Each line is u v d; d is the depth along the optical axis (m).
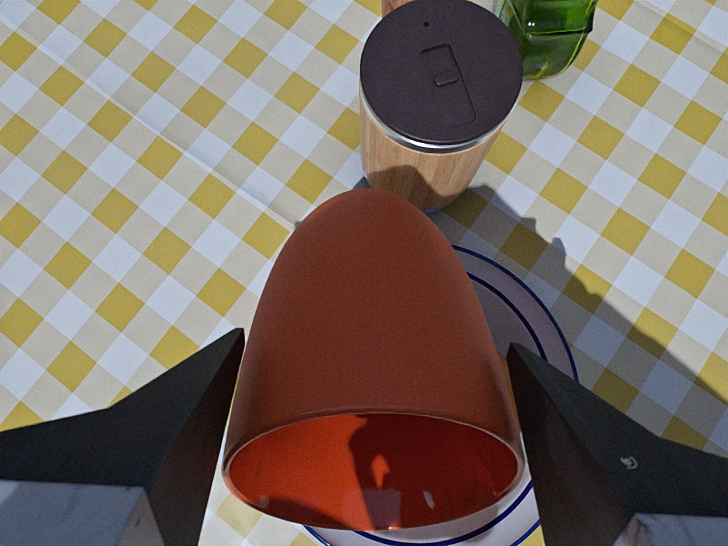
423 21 0.222
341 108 0.333
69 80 0.344
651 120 0.326
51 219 0.325
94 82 0.343
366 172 0.300
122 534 0.065
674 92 0.329
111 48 0.347
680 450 0.087
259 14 0.349
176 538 0.086
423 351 0.115
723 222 0.311
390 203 0.172
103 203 0.325
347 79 0.338
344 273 0.135
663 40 0.336
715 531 0.069
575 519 0.089
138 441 0.081
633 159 0.321
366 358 0.112
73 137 0.335
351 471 0.172
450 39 0.220
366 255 0.140
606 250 0.310
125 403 0.092
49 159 0.332
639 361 0.297
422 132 0.212
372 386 0.106
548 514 0.101
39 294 0.315
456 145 0.215
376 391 0.105
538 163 0.322
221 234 0.319
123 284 0.315
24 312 0.313
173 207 0.324
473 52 0.218
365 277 0.132
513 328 0.269
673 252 0.309
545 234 0.313
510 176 0.321
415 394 0.106
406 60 0.218
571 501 0.091
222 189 0.325
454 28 0.221
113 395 0.302
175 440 0.082
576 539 0.088
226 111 0.336
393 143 0.225
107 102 0.340
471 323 0.134
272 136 0.331
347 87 0.337
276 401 0.112
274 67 0.341
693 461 0.084
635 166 0.320
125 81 0.342
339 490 0.168
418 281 0.134
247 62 0.342
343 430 0.181
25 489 0.070
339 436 0.179
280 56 0.343
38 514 0.067
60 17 0.354
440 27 0.221
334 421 0.182
